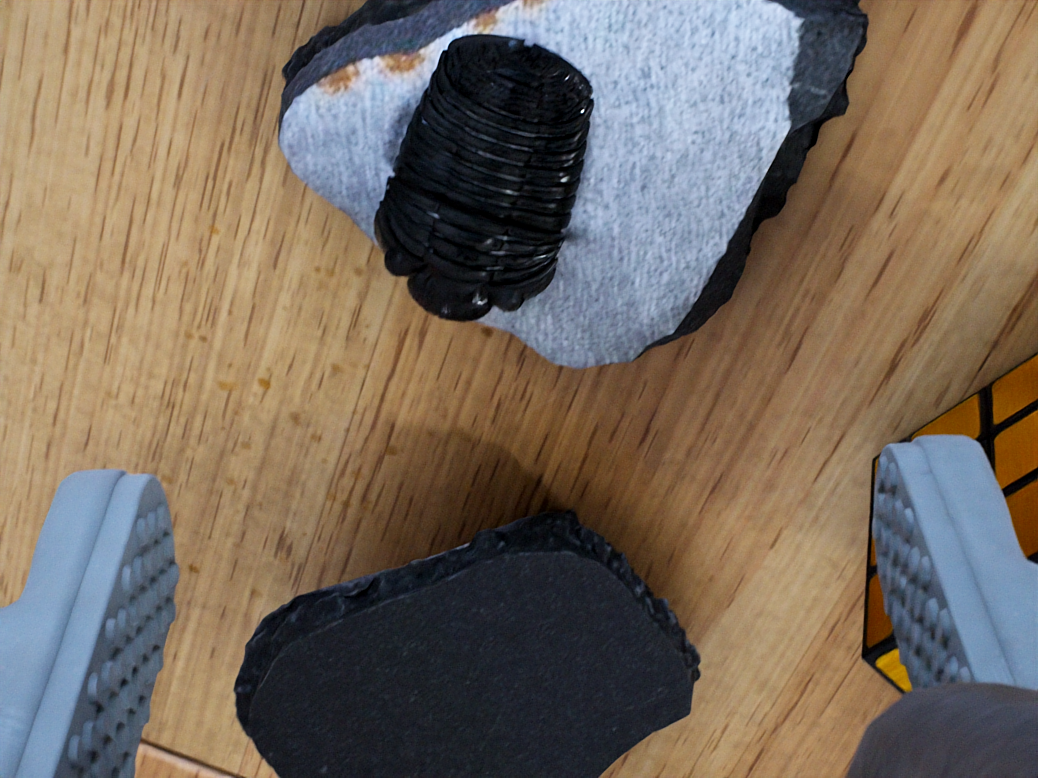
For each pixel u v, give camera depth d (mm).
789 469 328
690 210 278
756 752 375
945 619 159
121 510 179
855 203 292
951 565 164
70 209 329
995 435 291
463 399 335
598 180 274
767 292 306
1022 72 272
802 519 334
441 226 270
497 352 327
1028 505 268
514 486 345
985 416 299
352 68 272
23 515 381
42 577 169
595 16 258
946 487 175
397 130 275
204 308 336
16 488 376
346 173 282
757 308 309
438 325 326
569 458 338
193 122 311
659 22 258
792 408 320
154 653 183
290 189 315
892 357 309
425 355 331
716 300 295
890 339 306
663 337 297
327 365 337
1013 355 303
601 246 282
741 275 294
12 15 306
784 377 316
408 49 270
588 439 334
